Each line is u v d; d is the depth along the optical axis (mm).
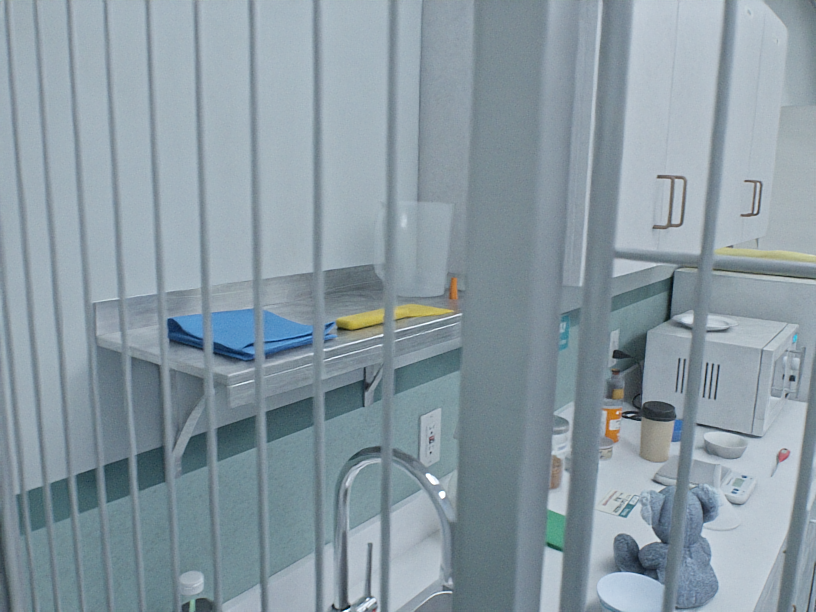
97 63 747
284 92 965
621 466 1758
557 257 288
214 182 892
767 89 2018
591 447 308
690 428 283
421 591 1205
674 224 1383
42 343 740
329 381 1122
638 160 1216
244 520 1012
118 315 802
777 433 2011
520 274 276
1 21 665
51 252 536
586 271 297
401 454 907
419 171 1234
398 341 851
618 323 2184
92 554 821
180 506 916
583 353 302
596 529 1436
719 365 1988
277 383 696
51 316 744
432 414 1373
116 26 759
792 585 267
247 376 663
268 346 720
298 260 1030
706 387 2019
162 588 909
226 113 892
